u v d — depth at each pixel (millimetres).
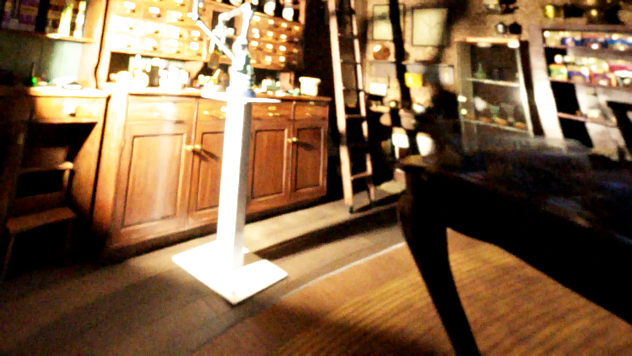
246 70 2266
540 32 3690
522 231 1363
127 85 2326
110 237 2033
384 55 4873
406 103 4577
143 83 2272
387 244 2763
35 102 1966
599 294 1291
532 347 2258
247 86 2243
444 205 1476
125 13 2507
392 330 1946
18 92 1900
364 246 2658
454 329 1485
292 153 3083
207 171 2496
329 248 2537
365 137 3579
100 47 2472
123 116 2121
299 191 3108
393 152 4639
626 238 1297
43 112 1983
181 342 1622
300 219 2948
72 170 2310
